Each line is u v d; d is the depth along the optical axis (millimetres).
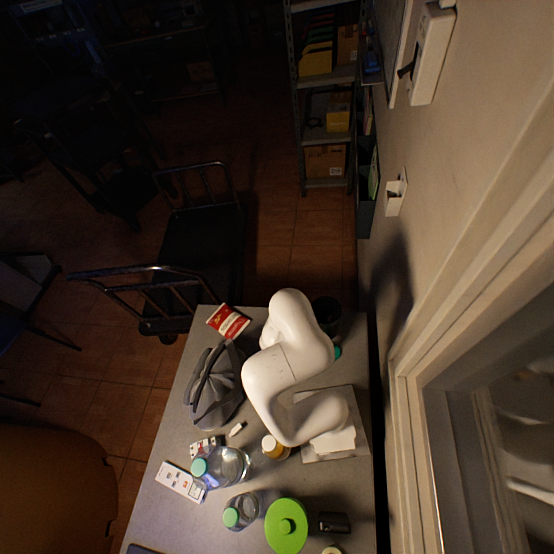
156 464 851
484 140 312
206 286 1315
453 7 410
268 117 3397
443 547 439
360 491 729
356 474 749
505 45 278
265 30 4461
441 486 478
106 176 3333
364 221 1220
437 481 483
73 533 1180
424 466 521
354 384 873
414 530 475
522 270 272
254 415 876
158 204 2838
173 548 735
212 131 3461
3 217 3251
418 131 568
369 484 733
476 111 332
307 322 470
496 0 297
